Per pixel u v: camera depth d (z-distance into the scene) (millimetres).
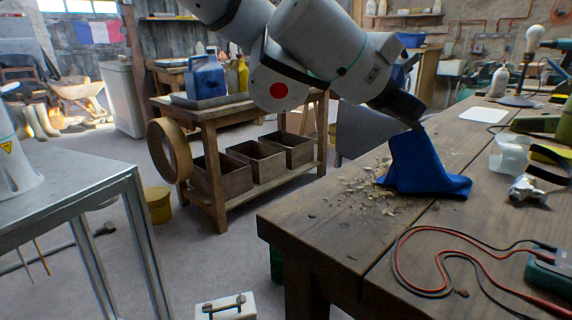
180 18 3160
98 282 1084
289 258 559
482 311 360
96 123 4234
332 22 408
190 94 1635
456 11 4148
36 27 5525
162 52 3284
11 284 1546
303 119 2988
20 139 3599
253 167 2141
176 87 3034
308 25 399
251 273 1591
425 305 369
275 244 541
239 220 2034
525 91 1541
